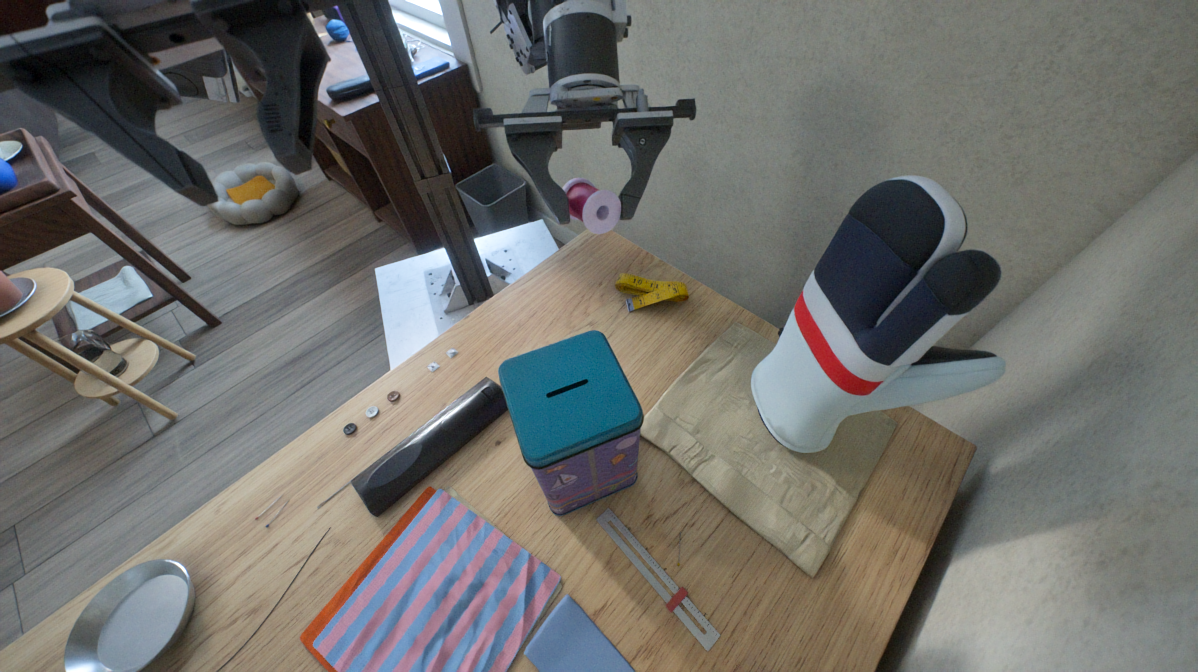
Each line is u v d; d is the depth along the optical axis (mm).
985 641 319
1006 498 417
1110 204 629
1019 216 711
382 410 542
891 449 492
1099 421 368
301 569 439
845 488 466
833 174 878
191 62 347
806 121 851
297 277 1747
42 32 182
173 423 1378
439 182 746
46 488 1266
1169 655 207
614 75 328
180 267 1731
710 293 638
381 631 403
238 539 458
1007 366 643
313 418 1372
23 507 1236
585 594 418
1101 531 290
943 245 276
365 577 431
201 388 1452
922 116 719
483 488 481
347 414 540
